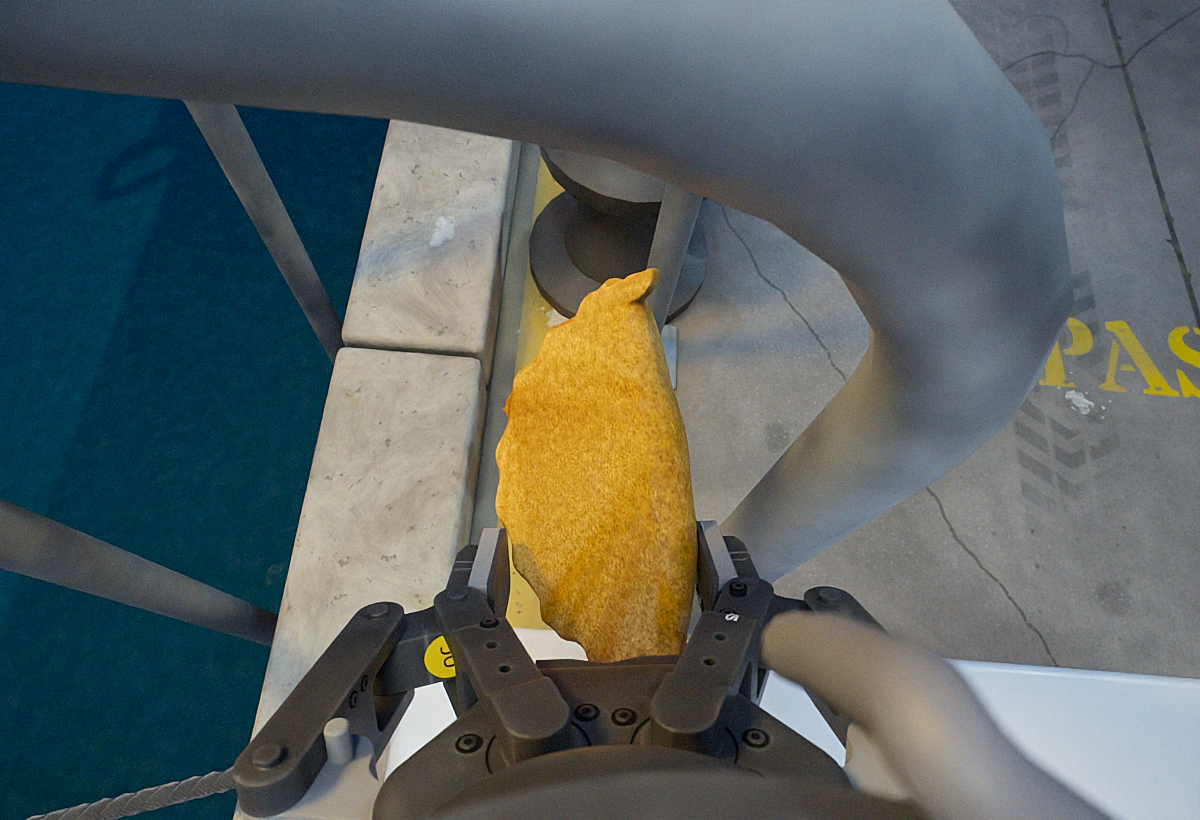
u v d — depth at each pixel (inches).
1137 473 39.80
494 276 37.08
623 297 8.61
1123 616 36.72
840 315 42.53
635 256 38.44
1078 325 43.21
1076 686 13.65
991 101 3.93
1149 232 46.33
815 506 9.54
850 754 5.66
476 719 5.65
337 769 5.55
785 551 11.46
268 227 30.77
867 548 37.26
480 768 5.17
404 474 32.39
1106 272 44.91
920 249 4.33
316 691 5.97
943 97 3.73
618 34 3.21
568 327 8.98
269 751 5.26
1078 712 13.48
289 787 5.16
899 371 6.24
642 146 3.75
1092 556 37.83
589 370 8.78
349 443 32.78
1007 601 36.64
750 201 4.13
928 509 38.27
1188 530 38.71
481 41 3.23
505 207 39.22
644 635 8.14
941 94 3.71
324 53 3.28
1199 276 45.22
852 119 3.58
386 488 32.09
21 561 17.77
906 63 3.57
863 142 3.69
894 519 37.94
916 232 4.21
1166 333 43.44
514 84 3.38
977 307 4.87
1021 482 39.18
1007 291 4.78
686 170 3.91
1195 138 49.69
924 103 3.68
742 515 12.25
